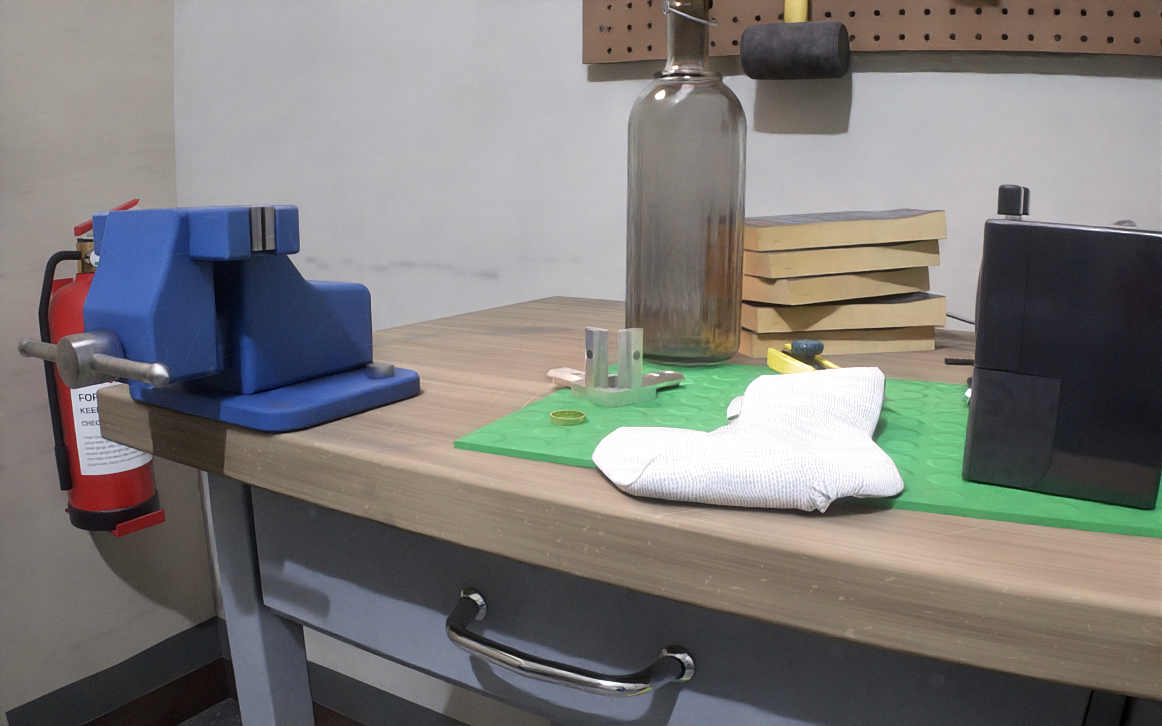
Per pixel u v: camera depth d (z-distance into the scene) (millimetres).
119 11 1309
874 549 320
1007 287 357
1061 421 353
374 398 526
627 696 408
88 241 1227
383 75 1179
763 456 358
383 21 1163
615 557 371
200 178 1428
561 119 1048
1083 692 328
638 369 526
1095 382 342
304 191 1298
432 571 508
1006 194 358
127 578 1461
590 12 975
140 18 1347
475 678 507
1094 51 714
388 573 528
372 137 1208
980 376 371
